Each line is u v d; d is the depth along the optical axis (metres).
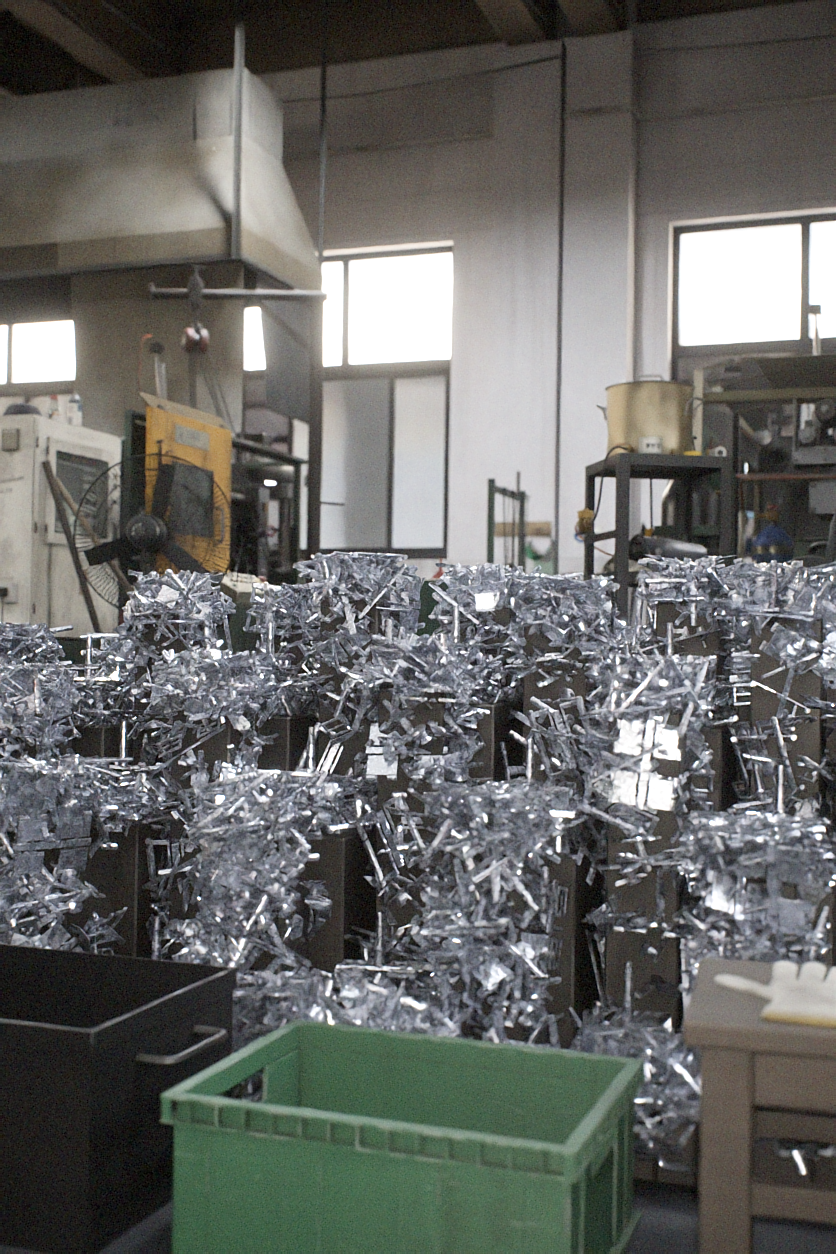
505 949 1.842
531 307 11.913
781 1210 1.199
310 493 8.758
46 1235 1.415
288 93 12.990
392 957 2.099
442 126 12.479
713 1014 1.225
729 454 7.289
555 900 1.903
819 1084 1.194
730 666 2.335
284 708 2.315
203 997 1.610
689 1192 1.603
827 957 1.861
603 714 1.968
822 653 2.072
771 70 11.534
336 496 12.902
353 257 12.871
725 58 11.660
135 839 2.212
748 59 11.597
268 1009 1.790
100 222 9.656
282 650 2.526
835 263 11.489
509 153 12.005
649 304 11.830
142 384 9.560
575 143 11.814
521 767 2.207
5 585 6.366
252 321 13.246
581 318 11.767
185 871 2.221
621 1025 1.737
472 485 12.320
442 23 12.370
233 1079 1.480
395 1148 1.300
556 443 11.853
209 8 12.905
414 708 2.098
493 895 1.820
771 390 6.392
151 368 9.536
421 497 12.664
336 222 12.776
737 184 11.582
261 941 1.927
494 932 1.798
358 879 2.147
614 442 5.234
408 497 12.705
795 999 1.256
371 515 12.783
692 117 11.741
